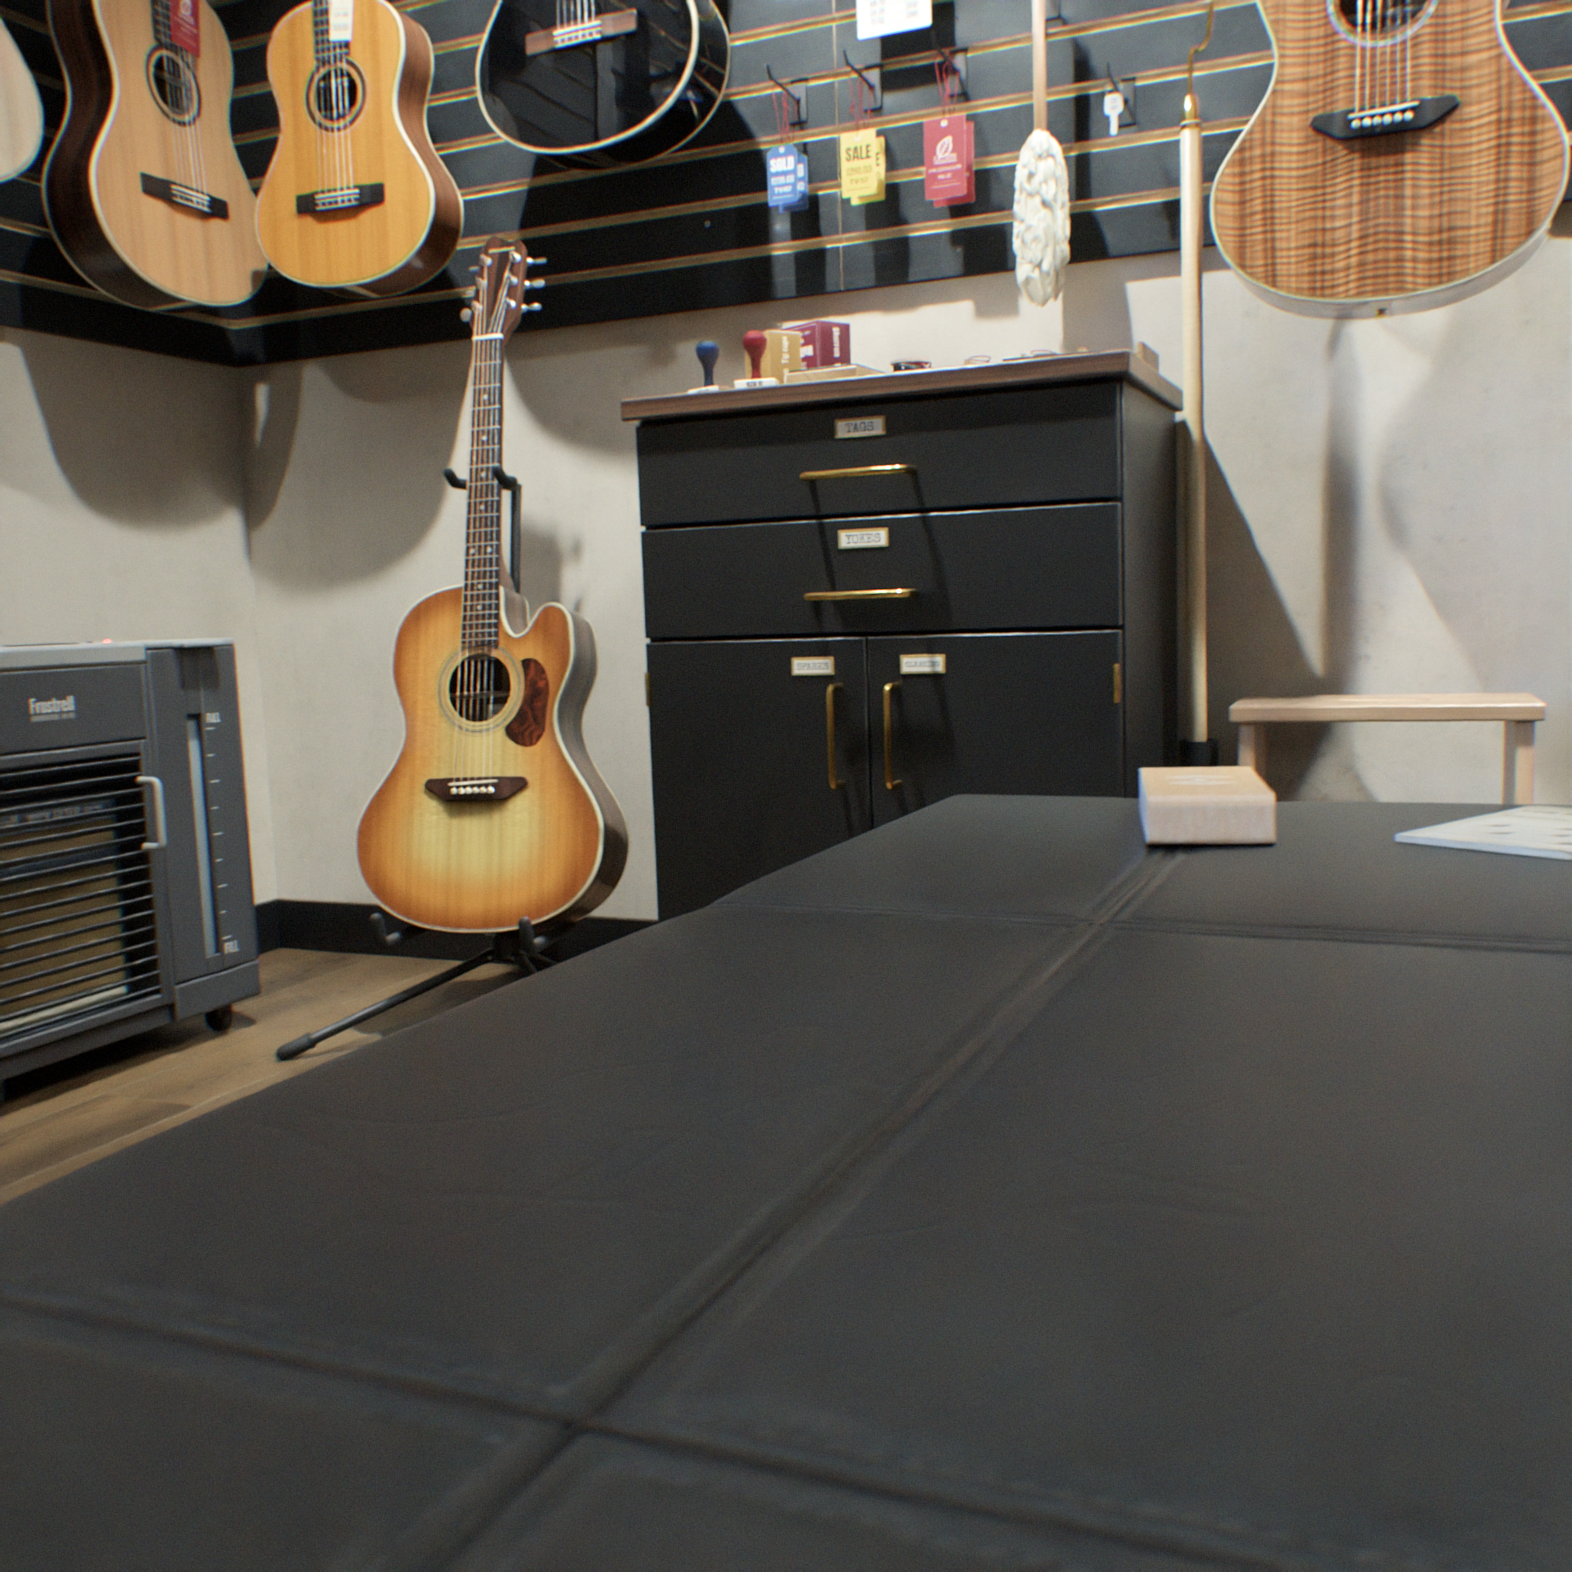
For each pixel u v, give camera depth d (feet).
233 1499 0.796
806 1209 1.172
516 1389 0.909
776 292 7.352
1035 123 6.557
